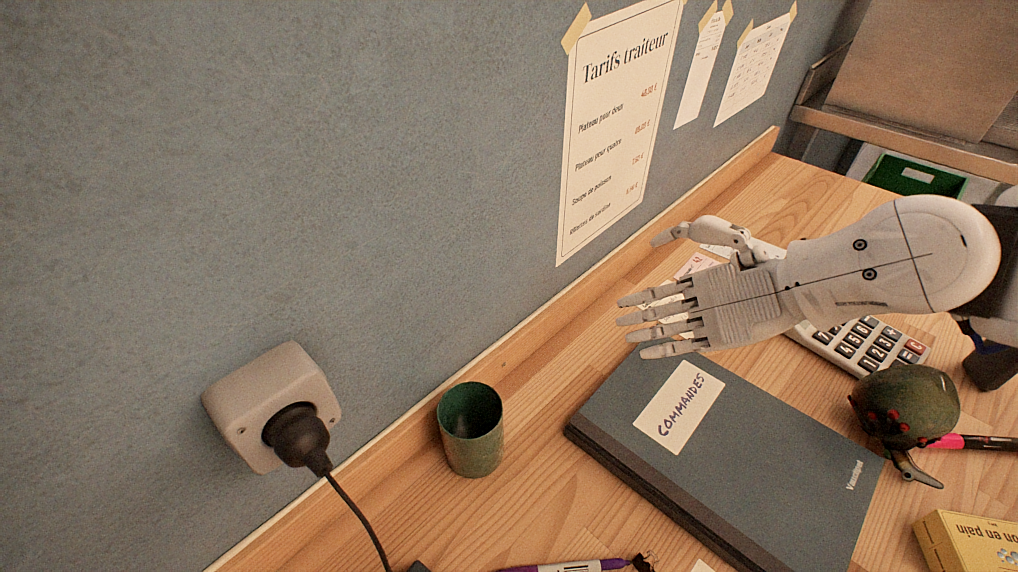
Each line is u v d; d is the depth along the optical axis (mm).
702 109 737
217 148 264
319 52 279
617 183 646
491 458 525
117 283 261
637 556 473
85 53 207
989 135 961
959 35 903
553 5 398
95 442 295
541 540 497
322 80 288
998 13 855
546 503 525
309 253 342
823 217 917
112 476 315
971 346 684
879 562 481
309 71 280
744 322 414
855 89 1058
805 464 533
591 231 661
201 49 237
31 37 194
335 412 385
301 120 291
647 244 804
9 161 207
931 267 290
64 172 222
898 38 966
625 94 549
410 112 346
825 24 992
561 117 482
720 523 488
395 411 525
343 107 306
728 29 665
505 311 595
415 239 414
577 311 722
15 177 210
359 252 376
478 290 527
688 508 499
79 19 201
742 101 850
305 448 330
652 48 543
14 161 208
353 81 303
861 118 1056
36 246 228
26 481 277
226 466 384
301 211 321
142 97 229
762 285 401
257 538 445
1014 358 581
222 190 277
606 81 508
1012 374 597
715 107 772
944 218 285
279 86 272
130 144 235
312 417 345
